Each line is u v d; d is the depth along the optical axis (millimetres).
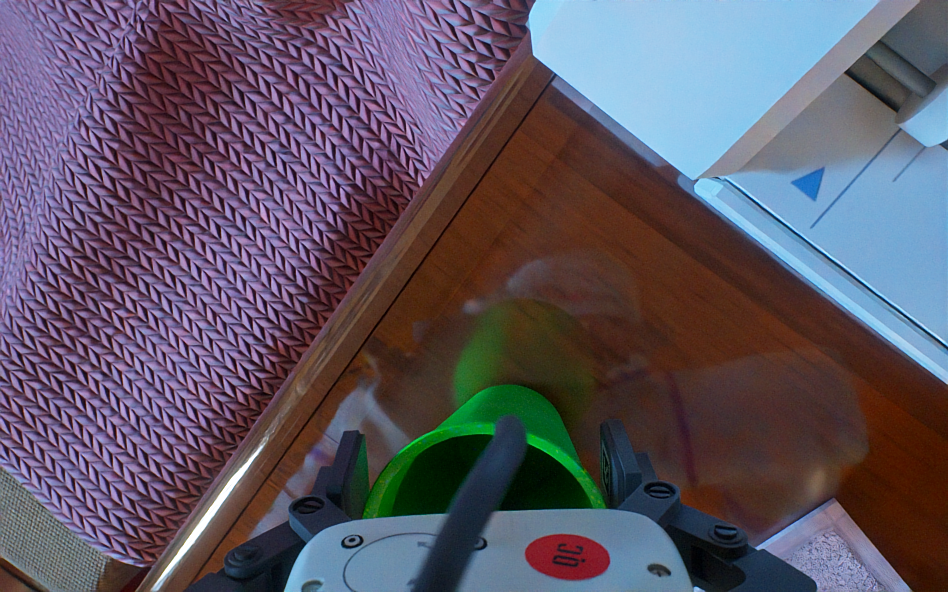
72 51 539
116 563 578
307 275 510
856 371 358
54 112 580
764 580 223
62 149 512
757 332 360
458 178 365
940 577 370
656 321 364
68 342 541
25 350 541
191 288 528
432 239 369
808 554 369
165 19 479
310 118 502
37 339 539
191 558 411
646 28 256
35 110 602
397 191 504
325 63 494
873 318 304
